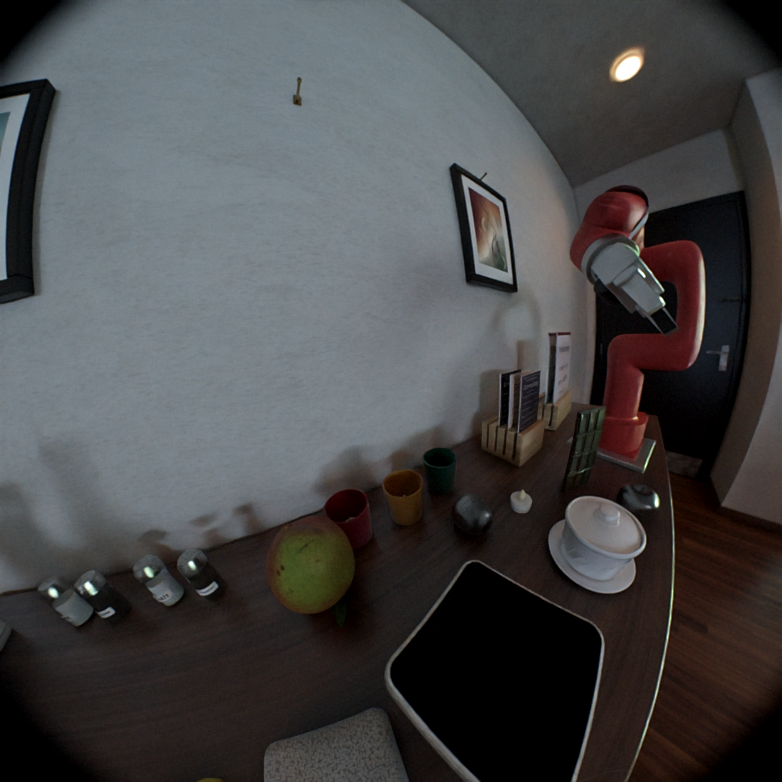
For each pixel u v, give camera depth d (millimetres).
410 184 344
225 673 84
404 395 410
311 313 291
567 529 178
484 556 214
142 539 173
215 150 163
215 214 191
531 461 394
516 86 466
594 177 932
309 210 258
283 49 143
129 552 159
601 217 168
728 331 539
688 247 166
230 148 173
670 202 612
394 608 166
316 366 308
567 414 588
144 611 110
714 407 656
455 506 262
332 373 323
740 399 505
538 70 369
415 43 257
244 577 192
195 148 148
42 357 93
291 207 243
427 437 464
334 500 354
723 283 508
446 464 443
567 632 58
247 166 194
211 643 106
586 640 51
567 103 482
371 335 352
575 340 1174
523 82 440
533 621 70
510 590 91
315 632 139
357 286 324
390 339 374
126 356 161
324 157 248
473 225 441
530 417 406
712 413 668
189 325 202
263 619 145
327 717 68
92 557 122
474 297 493
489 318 540
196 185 166
